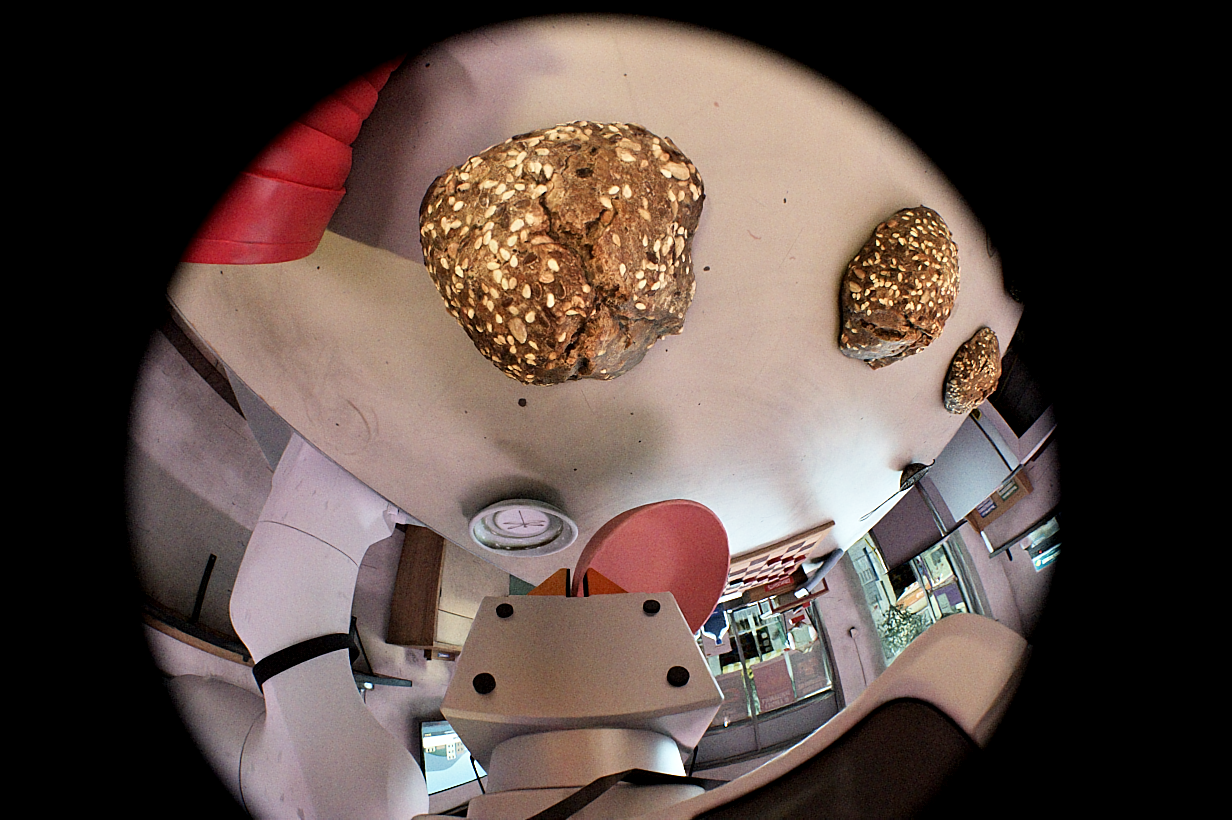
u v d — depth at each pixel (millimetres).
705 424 180
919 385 144
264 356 81
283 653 90
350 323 91
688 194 58
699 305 113
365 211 54
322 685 104
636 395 157
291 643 100
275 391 101
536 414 160
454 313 83
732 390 157
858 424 189
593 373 113
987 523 586
